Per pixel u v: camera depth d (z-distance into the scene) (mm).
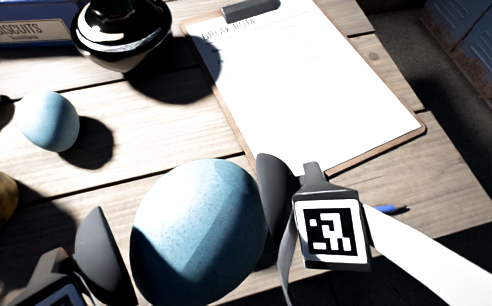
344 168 329
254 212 112
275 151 336
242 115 359
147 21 332
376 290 942
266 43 418
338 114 362
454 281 52
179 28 438
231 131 355
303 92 377
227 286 112
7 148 340
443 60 1420
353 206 77
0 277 276
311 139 344
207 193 107
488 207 314
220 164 119
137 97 377
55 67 399
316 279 955
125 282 92
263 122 355
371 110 365
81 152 339
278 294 933
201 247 102
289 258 78
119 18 320
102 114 364
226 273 107
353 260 79
